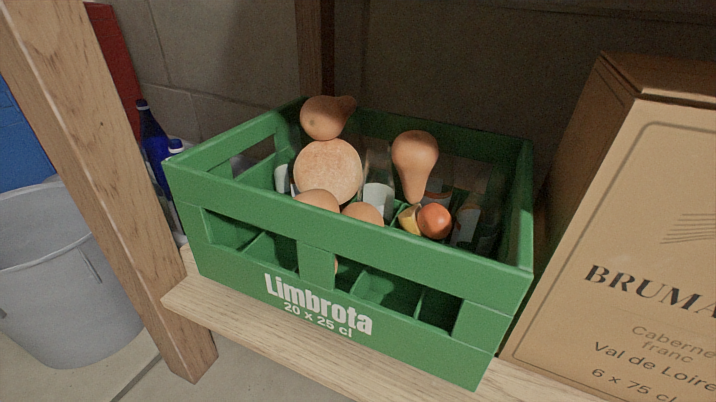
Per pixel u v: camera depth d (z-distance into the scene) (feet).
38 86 0.919
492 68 2.106
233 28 2.708
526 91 2.097
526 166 1.337
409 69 2.315
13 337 1.716
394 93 2.449
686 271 0.872
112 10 3.033
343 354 1.323
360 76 2.496
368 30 2.291
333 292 1.210
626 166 0.800
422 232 1.578
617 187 0.832
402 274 1.011
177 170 1.197
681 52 1.720
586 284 1.009
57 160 1.108
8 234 1.917
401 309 1.430
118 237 1.241
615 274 0.955
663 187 0.792
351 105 1.713
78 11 0.941
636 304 0.978
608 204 0.862
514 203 1.243
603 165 0.818
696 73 0.875
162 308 1.522
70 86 0.971
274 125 1.723
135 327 2.099
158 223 1.379
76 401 1.803
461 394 1.219
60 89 0.951
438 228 1.435
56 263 1.544
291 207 1.054
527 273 0.840
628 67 0.893
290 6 2.420
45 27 0.885
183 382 1.918
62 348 1.809
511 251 0.997
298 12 2.109
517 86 2.103
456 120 2.370
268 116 1.660
